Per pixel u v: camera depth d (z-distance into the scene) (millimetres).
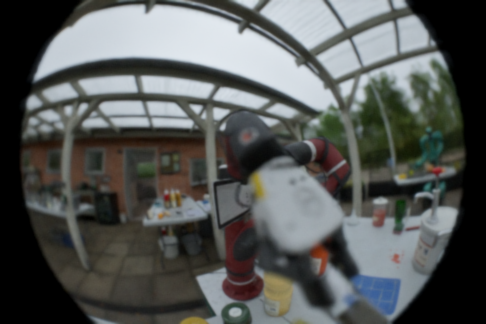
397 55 406
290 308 193
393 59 484
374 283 124
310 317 132
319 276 64
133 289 490
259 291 361
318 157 457
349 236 490
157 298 515
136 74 821
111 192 2024
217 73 1218
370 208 1773
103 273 440
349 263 74
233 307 166
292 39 735
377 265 190
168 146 3353
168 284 761
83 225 1129
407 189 1268
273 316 172
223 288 388
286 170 156
